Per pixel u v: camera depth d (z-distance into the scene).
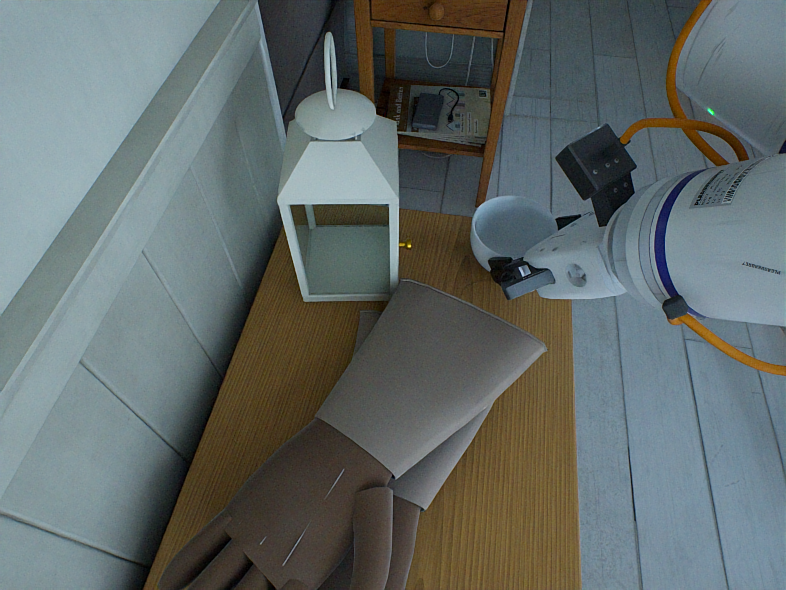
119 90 0.360
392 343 0.488
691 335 1.279
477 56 1.610
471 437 0.469
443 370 0.459
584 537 1.020
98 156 0.347
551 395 0.521
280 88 0.958
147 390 0.430
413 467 0.445
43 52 0.293
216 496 0.465
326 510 0.391
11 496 0.302
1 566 0.303
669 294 0.344
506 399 0.518
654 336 1.276
